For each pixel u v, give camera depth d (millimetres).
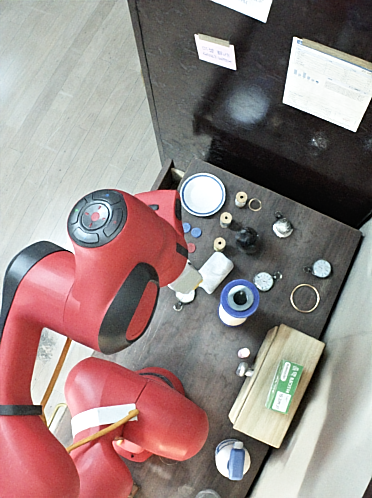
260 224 1289
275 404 982
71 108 2288
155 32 957
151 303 607
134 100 2283
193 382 1211
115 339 571
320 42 769
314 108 956
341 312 1157
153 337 1239
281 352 1072
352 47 743
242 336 1231
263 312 1241
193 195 1307
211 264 1219
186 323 1243
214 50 927
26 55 2366
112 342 573
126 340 582
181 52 986
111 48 2350
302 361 1066
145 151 2226
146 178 2198
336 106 914
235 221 1293
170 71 1077
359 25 690
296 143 1122
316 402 991
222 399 1200
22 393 620
